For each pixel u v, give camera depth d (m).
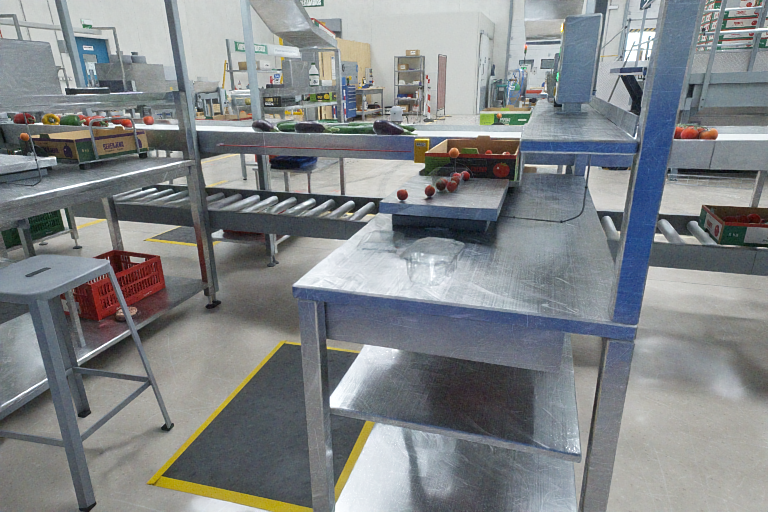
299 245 3.706
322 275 0.987
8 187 1.819
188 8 16.564
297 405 1.877
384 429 1.531
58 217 3.553
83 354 1.980
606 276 0.967
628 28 10.181
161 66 7.310
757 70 5.690
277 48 6.651
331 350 2.251
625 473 1.562
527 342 0.890
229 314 2.630
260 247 3.672
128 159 2.443
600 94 10.141
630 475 1.554
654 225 0.722
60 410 1.377
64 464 1.631
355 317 0.981
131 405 1.911
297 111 17.669
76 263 1.504
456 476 1.351
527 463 1.395
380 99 16.965
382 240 1.196
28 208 1.711
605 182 5.735
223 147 2.447
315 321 0.956
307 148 2.264
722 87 5.349
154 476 1.567
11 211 1.659
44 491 1.529
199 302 2.777
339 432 1.731
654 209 0.715
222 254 3.534
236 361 2.192
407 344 0.966
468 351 0.931
